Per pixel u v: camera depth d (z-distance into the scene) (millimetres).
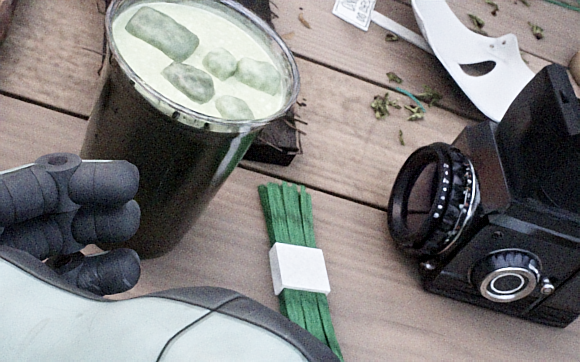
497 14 851
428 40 691
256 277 479
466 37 773
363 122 626
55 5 563
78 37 551
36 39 533
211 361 141
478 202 494
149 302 157
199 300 156
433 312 523
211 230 488
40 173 241
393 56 707
